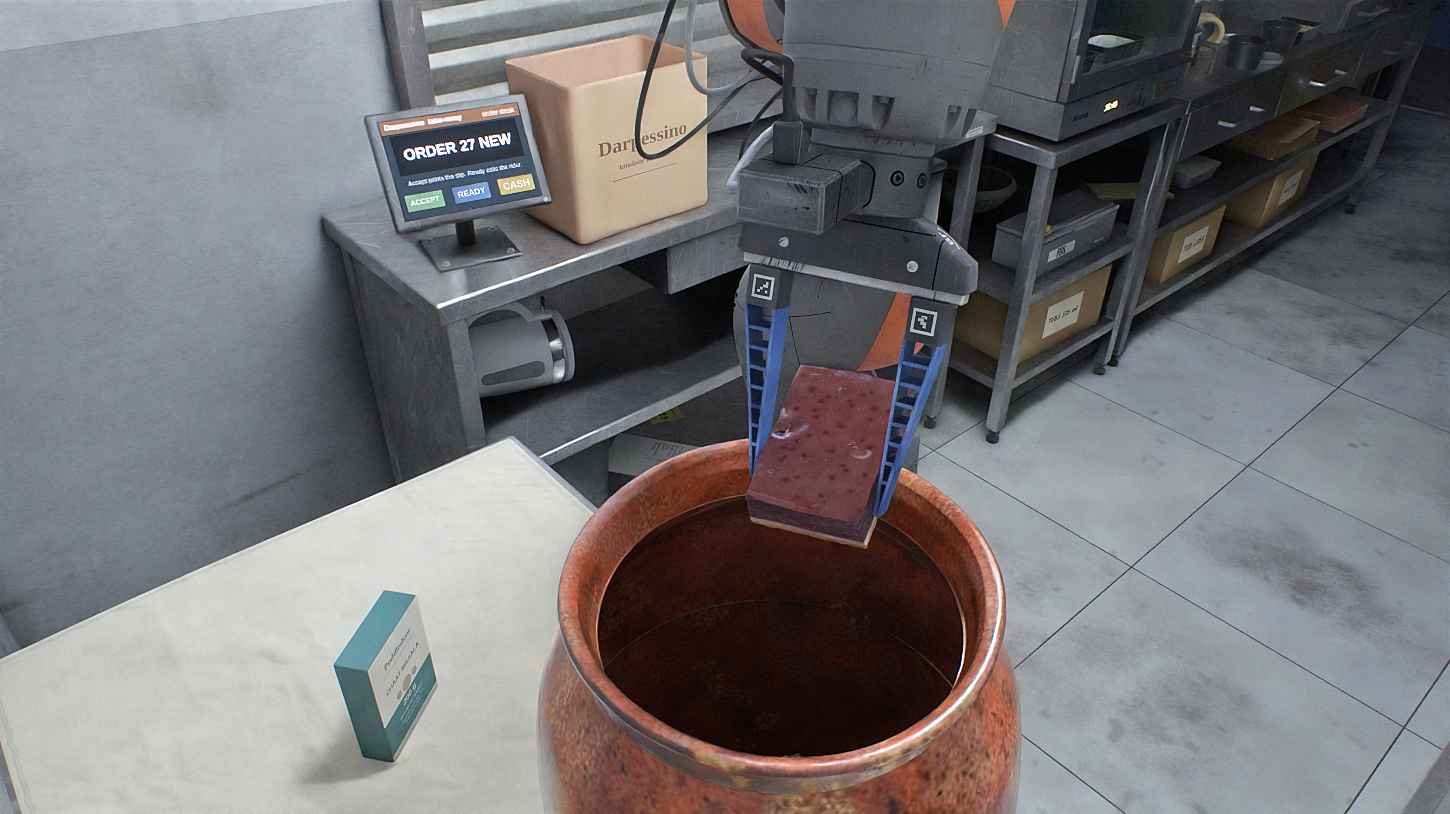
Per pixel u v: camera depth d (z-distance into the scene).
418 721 0.929
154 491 1.808
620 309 2.278
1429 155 4.673
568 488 1.220
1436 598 2.251
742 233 0.533
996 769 0.543
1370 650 2.120
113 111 1.503
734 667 0.822
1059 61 2.167
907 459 1.336
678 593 0.765
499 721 0.932
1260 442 2.745
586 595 0.571
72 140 1.484
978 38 0.446
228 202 1.673
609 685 0.498
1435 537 2.424
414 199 1.512
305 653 0.997
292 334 1.853
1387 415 2.862
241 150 1.650
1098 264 2.666
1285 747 1.913
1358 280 3.579
